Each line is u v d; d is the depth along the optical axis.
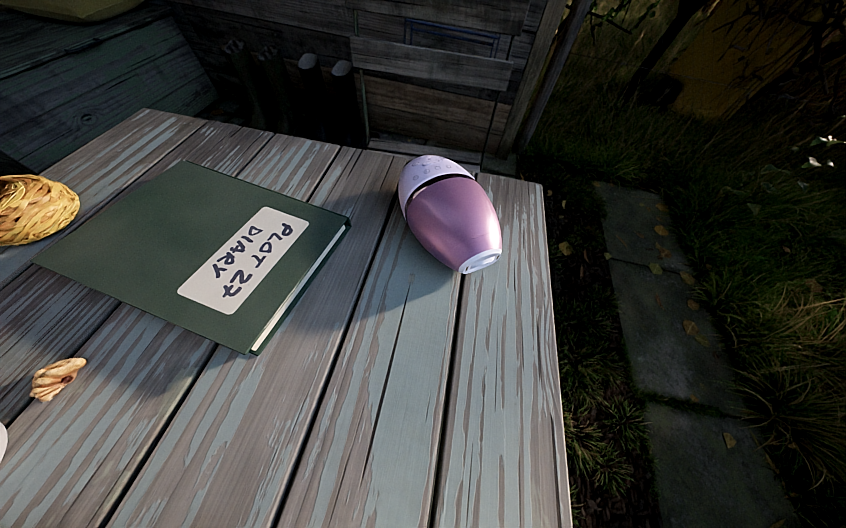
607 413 0.841
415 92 1.299
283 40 1.223
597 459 0.763
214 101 1.486
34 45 0.892
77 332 0.195
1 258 0.220
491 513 0.163
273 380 0.191
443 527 0.158
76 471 0.155
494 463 0.177
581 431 0.806
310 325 0.215
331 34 1.162
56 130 0.946
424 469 0.172
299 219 0.250
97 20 0.995
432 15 0.539
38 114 0.899
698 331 1.029
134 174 0.284
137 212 0.236
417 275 0.250
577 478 0.741
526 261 0.272
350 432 0.179
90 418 0.169
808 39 1.482
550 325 0.236
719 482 0.767
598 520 0.696
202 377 0.188
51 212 0.224
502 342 0.223
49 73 0.903
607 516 0.702
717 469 0.784
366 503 0.160
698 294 1.132
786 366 0.935
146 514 0.149
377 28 1.106
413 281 0.247
